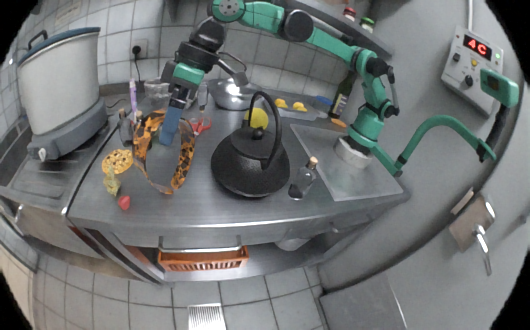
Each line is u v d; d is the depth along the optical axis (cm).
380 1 43.3
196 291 80.0
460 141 28.8
